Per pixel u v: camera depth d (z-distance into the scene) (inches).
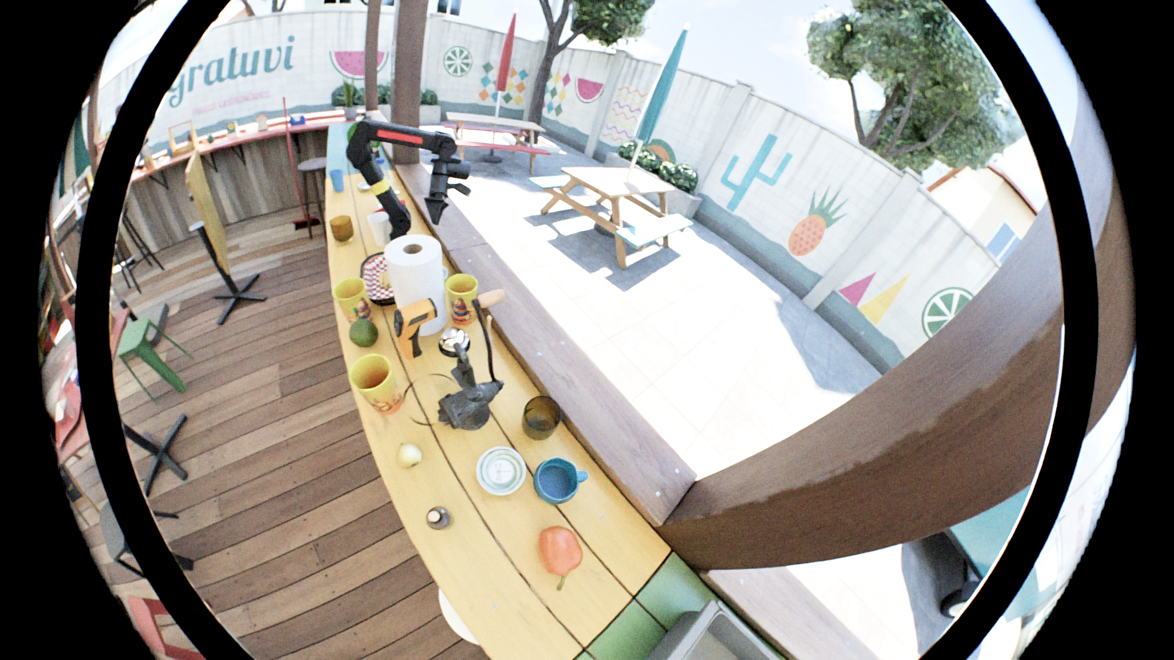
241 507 24.86
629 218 166.46
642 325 95.61
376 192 25.29
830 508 8.28
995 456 3.18
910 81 87.07
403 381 21.55
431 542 14.17
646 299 107.76
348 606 24.09
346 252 29.63
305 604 20.73
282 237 71.50
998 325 3.88
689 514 16.06
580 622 12.99
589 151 263.52
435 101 213.61
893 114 135.84
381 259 29.43
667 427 68.96
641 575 16.13
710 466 63.56
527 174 174.79
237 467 28.67
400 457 16.19
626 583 15.52
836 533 8.13
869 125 162.33
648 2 145.77
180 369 30.74
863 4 71.28
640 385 76.58
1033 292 2.57
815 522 8.90
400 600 28.66
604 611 13.81
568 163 225.25
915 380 7.03
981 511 3.26
